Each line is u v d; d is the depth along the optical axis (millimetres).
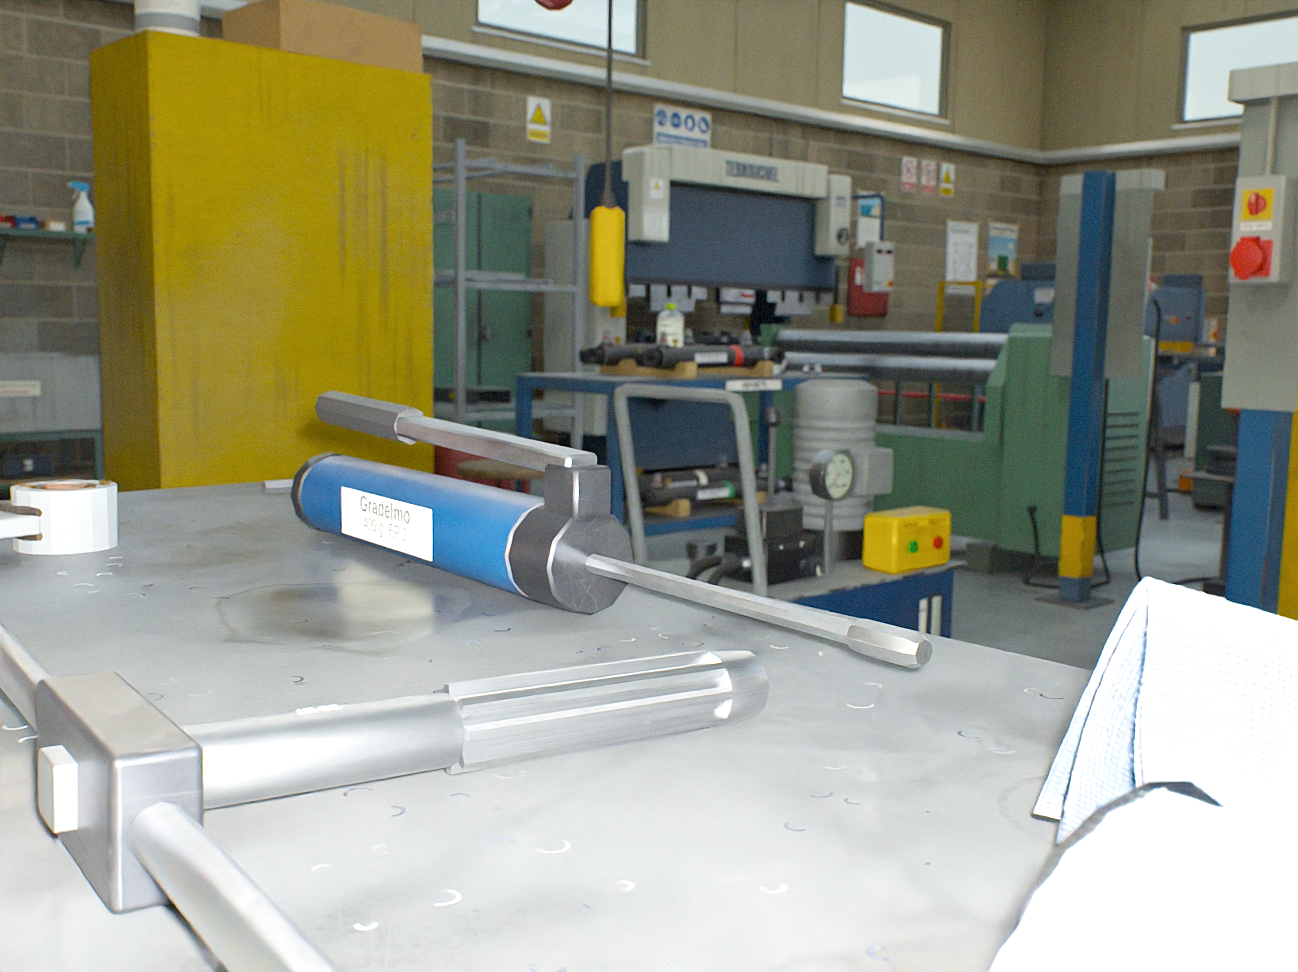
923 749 472
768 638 636
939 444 5813
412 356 4157
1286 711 315
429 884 352
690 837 387
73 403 6652
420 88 4073
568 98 9319
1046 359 5277
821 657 601
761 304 10181
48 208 7057
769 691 544
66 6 7007
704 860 371
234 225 3718
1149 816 243
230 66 3662
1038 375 5309
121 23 7207
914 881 359
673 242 8683
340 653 593
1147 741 302
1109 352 4864
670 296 8739
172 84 3559
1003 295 10164
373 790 422
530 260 8593
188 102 3593
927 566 2795
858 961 313
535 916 334
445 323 8210
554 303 8745
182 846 304
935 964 313
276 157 3781
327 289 3934
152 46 3510
